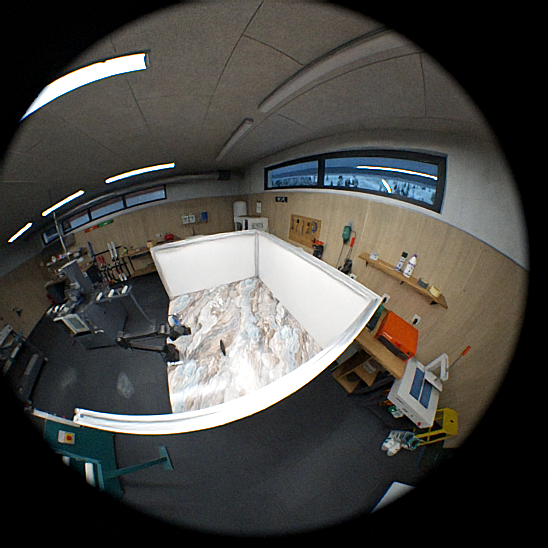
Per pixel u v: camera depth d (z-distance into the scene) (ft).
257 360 2.771
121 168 3.558
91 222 5.538
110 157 2.144
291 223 6.733
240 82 1.021
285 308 4.416
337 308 2.377
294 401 2.973
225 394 1.947
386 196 2.497
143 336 1.819
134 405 1.795
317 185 4.861
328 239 4.983
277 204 7.400
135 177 5.821
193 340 3.173
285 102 1.692
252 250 5.549
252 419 2.450
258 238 5.252
